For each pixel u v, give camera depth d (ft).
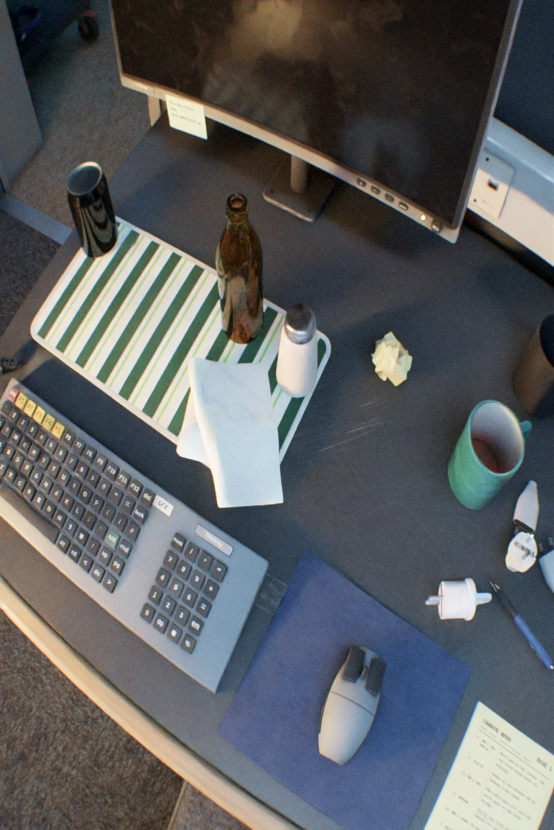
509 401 2.504
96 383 2.499
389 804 1.901
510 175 2.281
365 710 1.935
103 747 4.162
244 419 2.351
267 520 2.302
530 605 2.170
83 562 2.167
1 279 5.789
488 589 2.199
